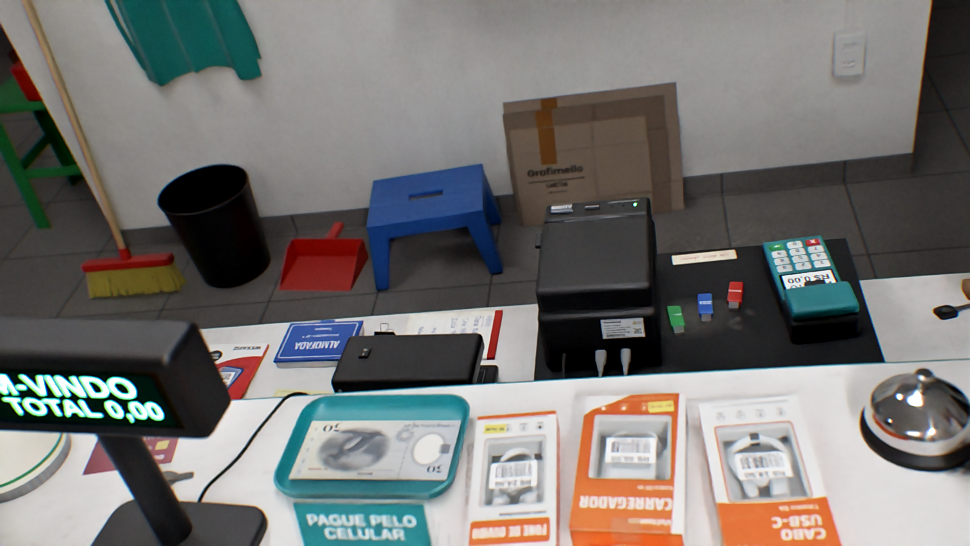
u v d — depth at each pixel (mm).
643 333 1183
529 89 2849
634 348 1201
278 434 961
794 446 814
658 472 840
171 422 711
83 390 709
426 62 2828
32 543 911
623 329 1183
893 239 2695
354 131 2996
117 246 3380
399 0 2721
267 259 3119
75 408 726
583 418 905
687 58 2746
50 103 3045
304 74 2892
